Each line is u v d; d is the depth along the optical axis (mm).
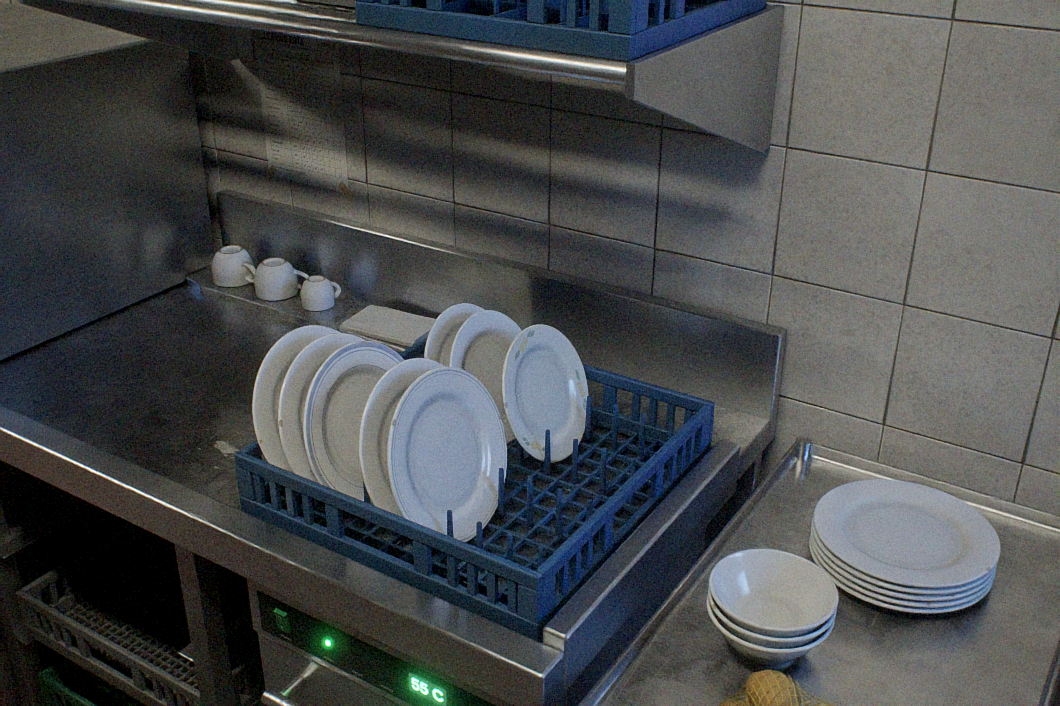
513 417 1616
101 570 2225
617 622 1435
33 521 2080
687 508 1556
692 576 1478
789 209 1675
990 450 1646
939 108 1502
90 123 2035
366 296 2195
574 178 1863
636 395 1748
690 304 1833
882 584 1407
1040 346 1548
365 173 2117
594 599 1369
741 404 1814
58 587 2238
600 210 1859
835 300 1690
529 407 1660
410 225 2104
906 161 1553
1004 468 1644
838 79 1561
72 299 2097
